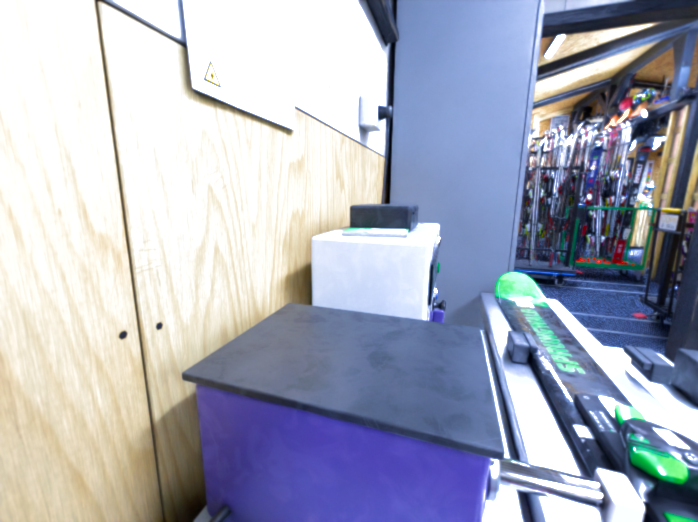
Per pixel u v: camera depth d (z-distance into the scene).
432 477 0.210
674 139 4.042
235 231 0.382
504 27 0.959
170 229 0.293
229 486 0.279
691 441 0.270
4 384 0.189
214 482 0.285
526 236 5.452
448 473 0.206
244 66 0.369
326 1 0.581
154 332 0.285
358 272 0.463
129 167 0.252
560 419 0.402
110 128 0.237
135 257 0.262
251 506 0.274
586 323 2.714
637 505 0.189
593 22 1.852
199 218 0.326
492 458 0.190
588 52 3.935
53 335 0.211
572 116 7.430
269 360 0.286
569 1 1.848
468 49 1.001
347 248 0.462
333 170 0.675
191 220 0.316
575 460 0.340
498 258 1.085
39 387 0.206
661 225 2.520
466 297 1.145
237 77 0.358
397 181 1.149
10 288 0.189
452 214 1.108
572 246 4.158
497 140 1.021
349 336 0.335
